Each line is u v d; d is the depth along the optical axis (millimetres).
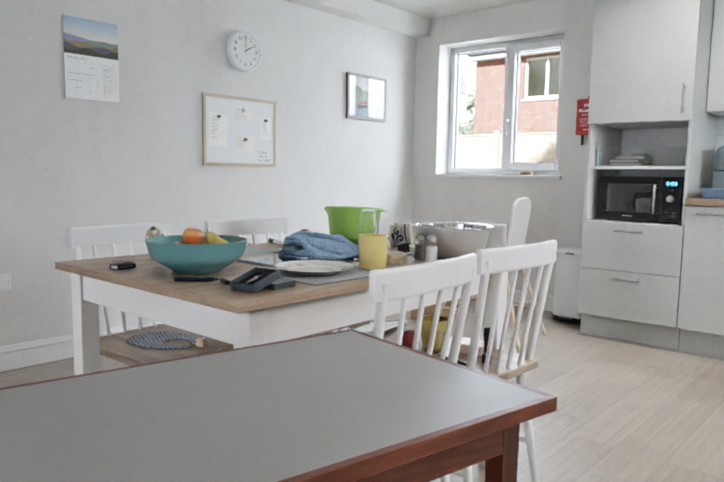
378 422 821
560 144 4788
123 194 3675
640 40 3796
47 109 3321
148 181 3785
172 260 1634
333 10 4672
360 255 1802
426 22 5433
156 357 1959
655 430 2630
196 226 4061
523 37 5053
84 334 1896
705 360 3659
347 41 4938
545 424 2674
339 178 5004
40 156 3315
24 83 3227
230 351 1134
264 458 712
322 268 1772
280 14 4421
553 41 4918
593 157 4107
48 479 656
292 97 4569
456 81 5562
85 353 1903
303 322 1499
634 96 3842
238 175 4272
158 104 3790
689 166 3698
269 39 4368
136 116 3693
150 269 1762
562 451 2414
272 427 799
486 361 1803
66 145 3409
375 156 5304
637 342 4001
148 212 3802
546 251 1883
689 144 3683
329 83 4832
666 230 3780
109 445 739
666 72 3716
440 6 5052
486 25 5117
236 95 4204
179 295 1462
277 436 772
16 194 3244
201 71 3990
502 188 5131
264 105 4374
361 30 5045
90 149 3508
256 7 4263
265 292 1453
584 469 2268
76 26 3388
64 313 3479
